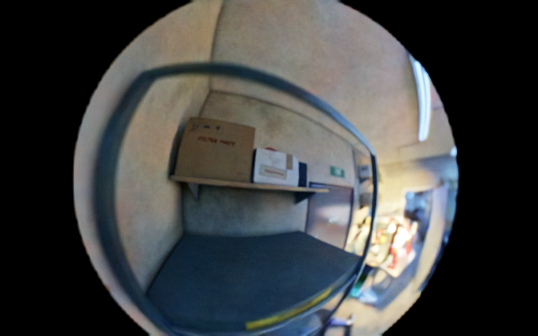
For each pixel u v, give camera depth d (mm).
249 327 116
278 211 854
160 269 204
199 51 215
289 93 174
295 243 654
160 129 259
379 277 842
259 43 305
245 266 390
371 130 912
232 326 102
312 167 1022
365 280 896
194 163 420
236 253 493
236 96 785
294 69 498
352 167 1385
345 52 223
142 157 191
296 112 1008
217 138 468
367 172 1287
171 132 350
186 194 617
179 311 74
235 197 742
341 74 416
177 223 495
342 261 367
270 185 538
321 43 231
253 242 654
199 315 93
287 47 323
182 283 188
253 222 774
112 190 55
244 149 521
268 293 236
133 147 141
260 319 134
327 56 315
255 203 791
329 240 1137
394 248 612
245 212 759
